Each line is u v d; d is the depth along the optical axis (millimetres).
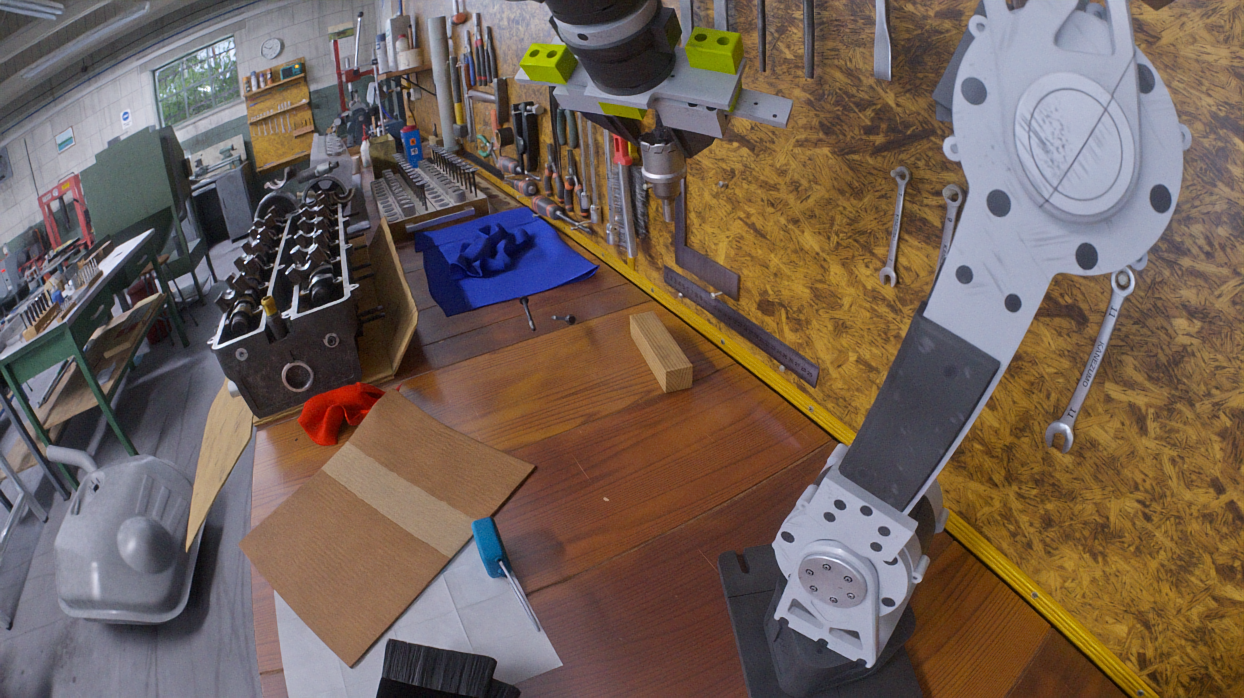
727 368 641
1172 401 174
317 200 981
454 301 833
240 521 1448
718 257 623
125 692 725
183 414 1976
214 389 2159
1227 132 98
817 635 261
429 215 1132
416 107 2593
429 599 383
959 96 115
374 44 4647
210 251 4363
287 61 4203
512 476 503
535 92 972
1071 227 104
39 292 1511
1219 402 137
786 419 554
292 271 626
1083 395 243
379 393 593
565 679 324
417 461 522
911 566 208
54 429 1423
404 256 1028
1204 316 143
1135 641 187
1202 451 150
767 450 517
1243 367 118
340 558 409
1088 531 247
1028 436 301
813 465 493
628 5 224
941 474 395
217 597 1155
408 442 545
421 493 484
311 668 309
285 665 305
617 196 751
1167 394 178
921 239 358
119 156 2180
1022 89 94
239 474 1652
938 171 321
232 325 540
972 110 114
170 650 927
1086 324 237
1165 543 175
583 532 446
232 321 554
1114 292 205
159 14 2935
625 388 619
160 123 3699
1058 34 80
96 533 893
